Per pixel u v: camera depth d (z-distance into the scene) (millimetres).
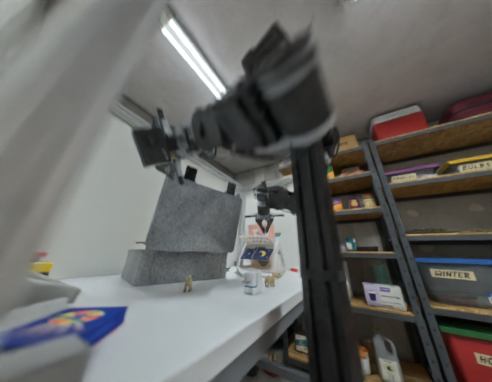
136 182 746
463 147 1457
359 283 1501
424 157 1576
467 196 1345
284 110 153
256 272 409
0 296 71
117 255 638
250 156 219
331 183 1618
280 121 169
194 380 141
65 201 93
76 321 166
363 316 1411
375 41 1057
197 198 561
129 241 681
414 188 1334
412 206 1500
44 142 96
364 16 949
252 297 359
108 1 134
